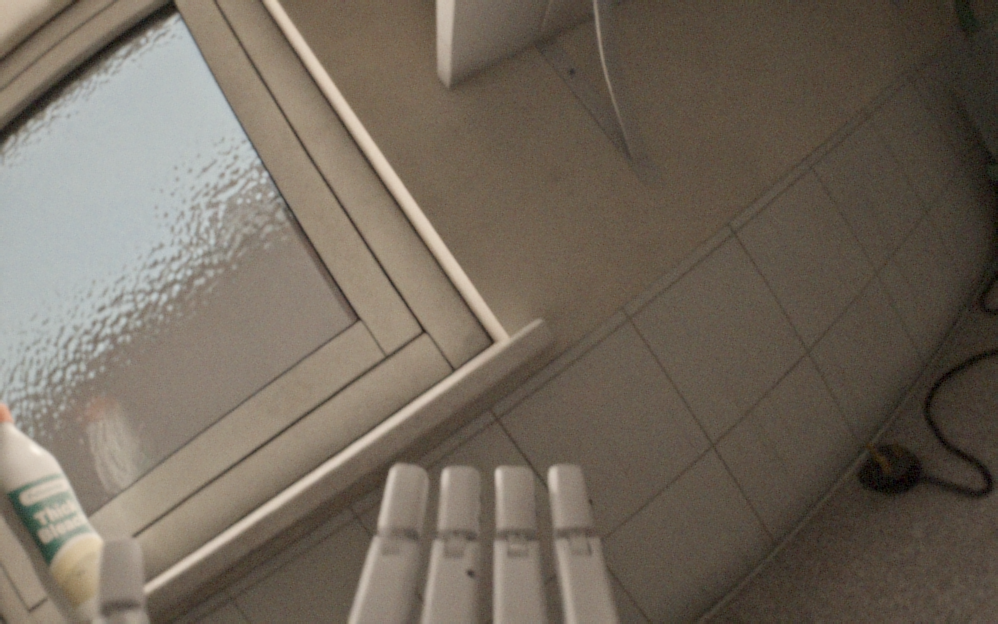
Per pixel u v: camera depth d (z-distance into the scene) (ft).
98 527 1.500
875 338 1.555
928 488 1.104
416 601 1.258
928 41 1.895
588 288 1.468
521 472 0.569
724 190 1.576
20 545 1.136
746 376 1.468
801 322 1.521
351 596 1.238
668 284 1.477
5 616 1.349
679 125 1.590
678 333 1.459
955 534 0.906
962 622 0.703
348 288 1.761
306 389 1.692
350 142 1.831
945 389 1.377
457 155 1.478
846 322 1.546
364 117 1.461
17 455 1.240
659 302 1.465
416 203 1.442
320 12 1.497
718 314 1.484
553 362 1.401
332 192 2.000
